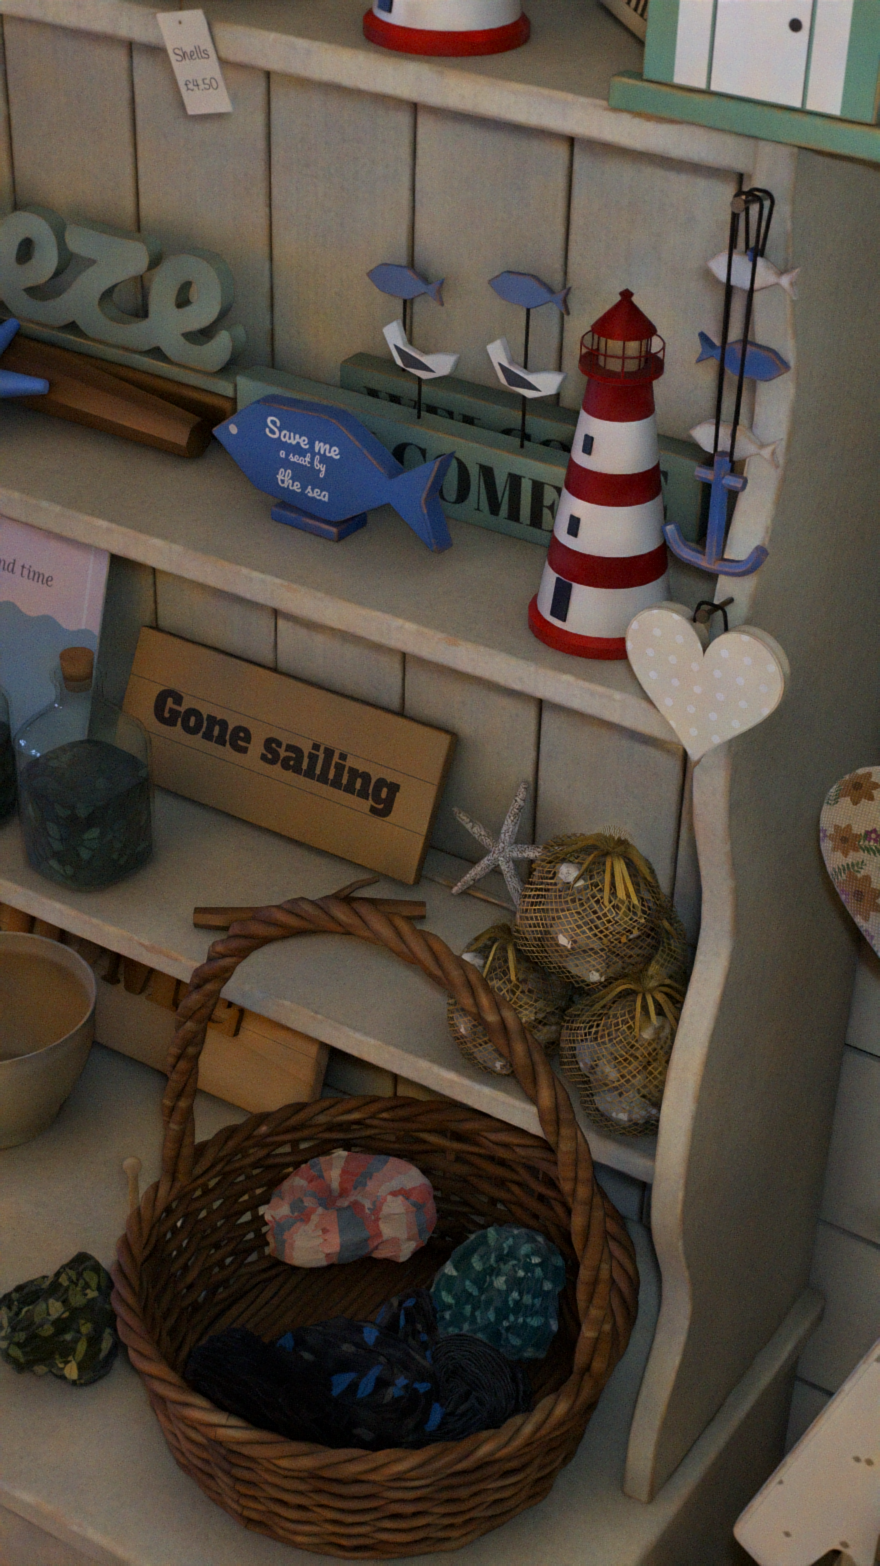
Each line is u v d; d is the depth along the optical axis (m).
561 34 1.166
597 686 1.228
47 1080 1.681
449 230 1.392
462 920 1.553
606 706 1.228
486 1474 1.377
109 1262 1.638
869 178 1.092
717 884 1.247
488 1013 1.309
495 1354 1.485
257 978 1.495
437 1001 1.479
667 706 1.158
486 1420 1.454
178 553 1.349
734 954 1.276
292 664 1.622
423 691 1.567
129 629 1.696
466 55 1.128
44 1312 1.535
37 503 1.395
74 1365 1.518
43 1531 1.516
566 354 1.386
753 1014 1.337
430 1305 1.453
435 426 1.371
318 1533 1.407
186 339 1.460
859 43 0.951
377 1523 1.393
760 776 1.222
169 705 1.664
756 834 1.245
